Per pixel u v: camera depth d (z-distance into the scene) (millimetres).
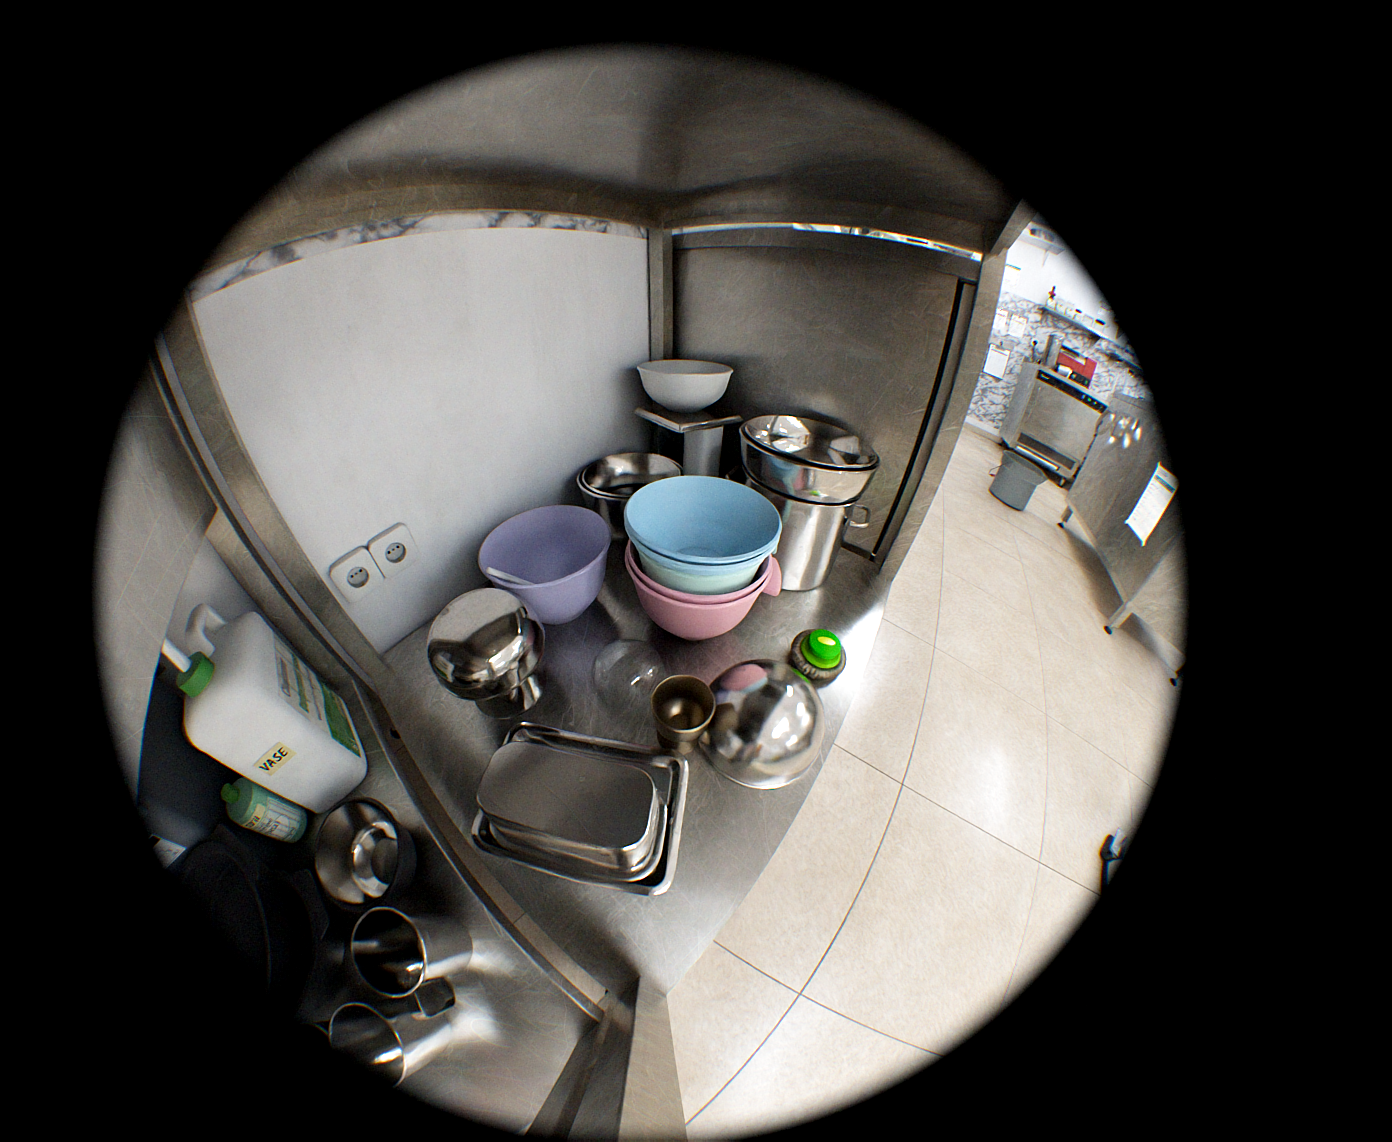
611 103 153
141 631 75
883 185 239
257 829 227
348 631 480
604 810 312
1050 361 1313
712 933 293
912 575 939
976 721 577
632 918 310
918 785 510
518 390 592
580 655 591
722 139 221
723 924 299
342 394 359
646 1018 160
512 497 705
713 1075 215
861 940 338
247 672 223
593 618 650
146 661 73
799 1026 256
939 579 923
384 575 528
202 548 266
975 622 786
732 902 318
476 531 672
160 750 158
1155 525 442
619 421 839
